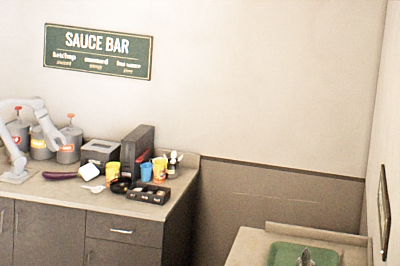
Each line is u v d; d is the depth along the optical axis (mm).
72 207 2652
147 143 3005
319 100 3016
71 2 3102
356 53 2959
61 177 2826
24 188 2710
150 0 3049
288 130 3058
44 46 3139
